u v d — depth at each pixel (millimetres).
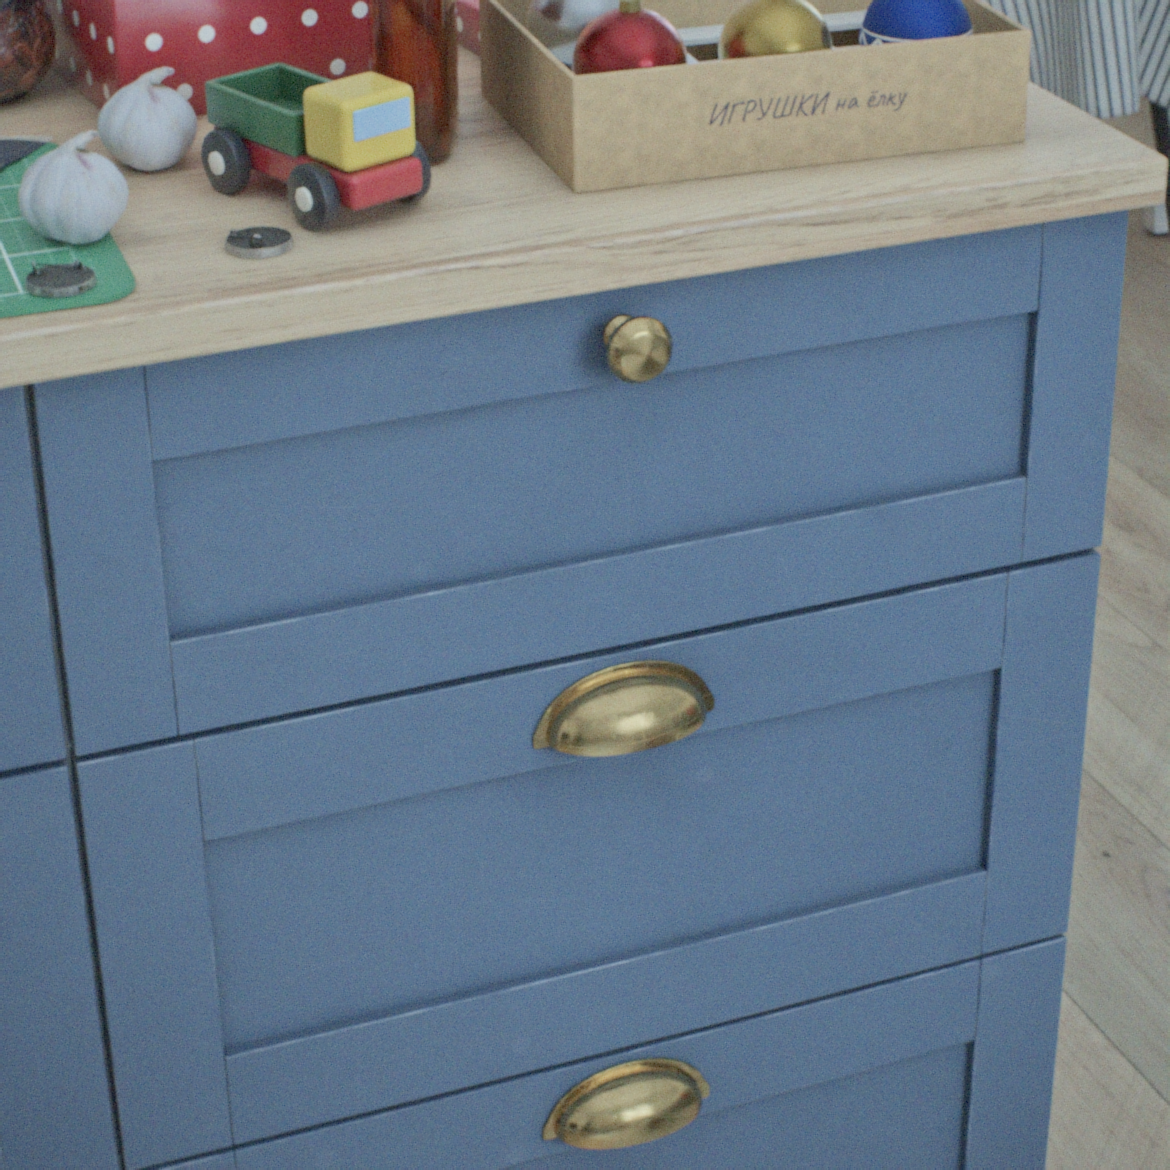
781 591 1444
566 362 1335
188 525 1305
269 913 1419
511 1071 1517
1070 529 1501
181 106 1384
